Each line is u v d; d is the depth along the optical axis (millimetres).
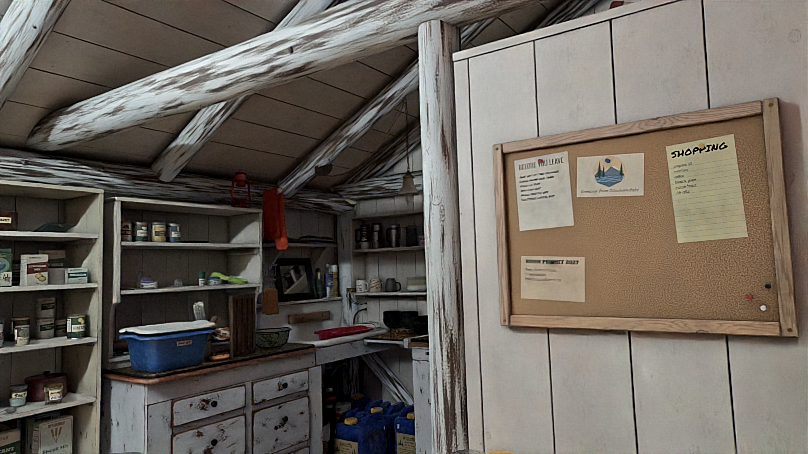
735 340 1088
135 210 3275
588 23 1273
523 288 1321
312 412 3504
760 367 1064
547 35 1326
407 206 4332
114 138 3022
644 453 1169
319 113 3599
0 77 2239
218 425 2928
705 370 1113
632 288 1185
